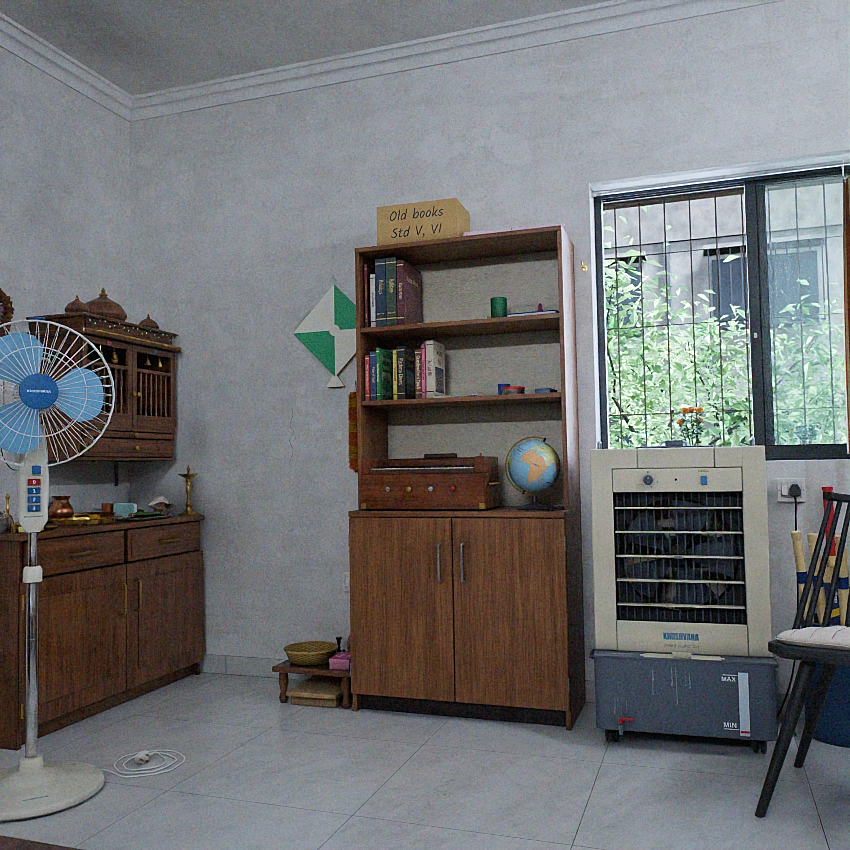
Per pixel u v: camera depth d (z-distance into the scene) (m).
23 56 3.504
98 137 3.941
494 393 3.466
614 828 2.147
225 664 3.834
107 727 3.067
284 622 3.755
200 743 2.870
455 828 2.164
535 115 3.466
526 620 2.987
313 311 3.744
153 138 4.110
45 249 3.599
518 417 3.427
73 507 3.707
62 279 3.688
